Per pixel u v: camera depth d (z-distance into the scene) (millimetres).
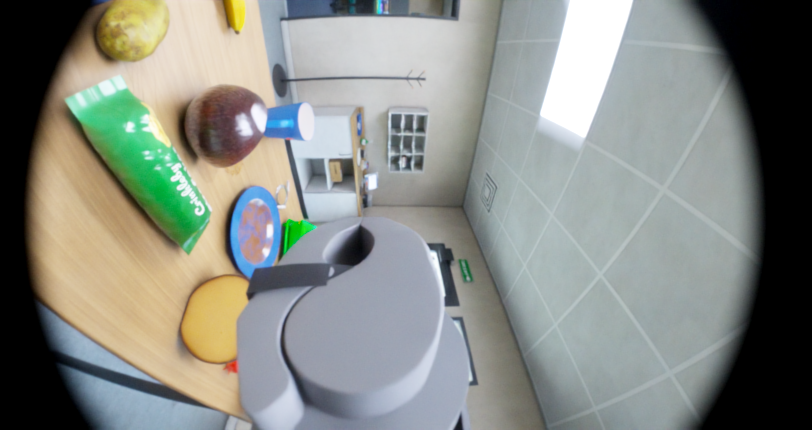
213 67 325
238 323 57
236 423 1448
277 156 590
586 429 1108
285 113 471
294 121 469
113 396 697
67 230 142
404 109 2854
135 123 163
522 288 2056
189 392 270
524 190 2062
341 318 62
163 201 210
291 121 466
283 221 638
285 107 477
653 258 876
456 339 70
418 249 97
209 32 301
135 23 154
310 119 546
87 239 161
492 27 2349
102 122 143
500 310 2367
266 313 61
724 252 575
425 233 3363
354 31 2383
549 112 1639
